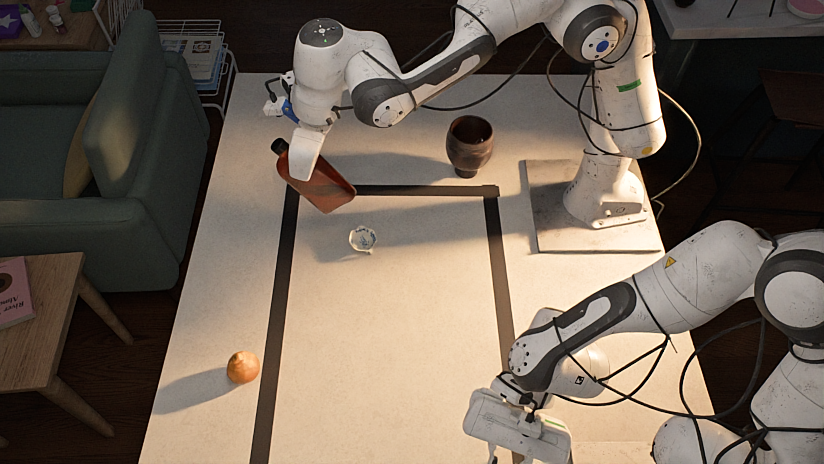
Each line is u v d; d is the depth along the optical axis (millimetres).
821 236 771
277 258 1511
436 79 1000
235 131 1767
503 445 1118
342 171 1684
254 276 1480
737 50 2293
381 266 1503
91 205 1813
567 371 971
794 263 707
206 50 2759
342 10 3401
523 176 1686
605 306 894
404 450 1243
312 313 1423
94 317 2258
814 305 691
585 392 1005
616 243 1543
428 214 1602
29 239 1823
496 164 1711
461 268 1504
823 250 726
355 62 1016
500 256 1527
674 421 910
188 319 1408
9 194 2024
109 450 1980
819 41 2279
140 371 2138
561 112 1840
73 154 1892
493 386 1084
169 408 1286
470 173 1666
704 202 2636
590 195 1519
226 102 2947
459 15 1013
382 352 1369
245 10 3382
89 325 2238
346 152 1727
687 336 1407
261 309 1427
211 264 1498
